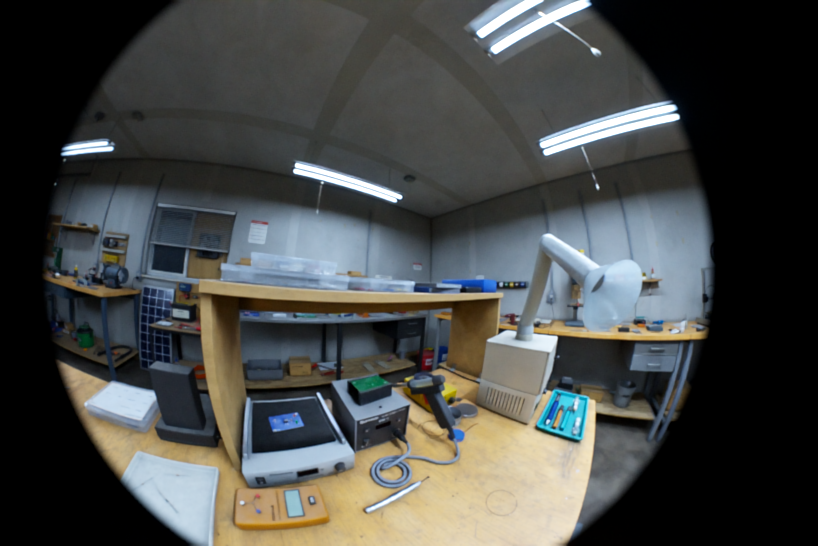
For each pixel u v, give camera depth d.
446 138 1.384
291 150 1.612
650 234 0.525
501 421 0.338
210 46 0.320
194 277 1.516
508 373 0.388
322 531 0.081
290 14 0.327
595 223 1.105
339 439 0.268
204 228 1.563
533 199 1.783
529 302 0.402
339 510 0.127
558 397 0.335
